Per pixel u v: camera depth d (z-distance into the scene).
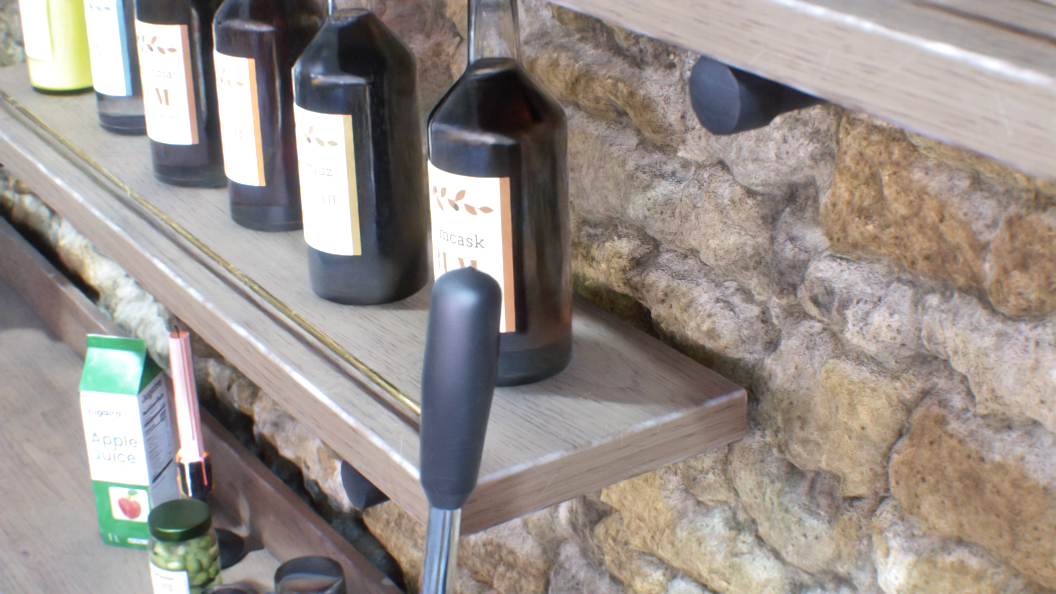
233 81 1.358
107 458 1.898
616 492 1.361
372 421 1.105
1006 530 1.016
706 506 1.290
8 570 1.901
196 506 1.797
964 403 1.043
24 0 1.733
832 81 0.653
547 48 1.311
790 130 1.103
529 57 1.323
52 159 1.586
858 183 1.055
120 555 1.924
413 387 1.146
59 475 2.092
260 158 1.375
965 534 1.043
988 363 0.994
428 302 1.268
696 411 1.109
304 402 1.165
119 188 1.424
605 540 1.406
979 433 1.026
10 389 2.308
